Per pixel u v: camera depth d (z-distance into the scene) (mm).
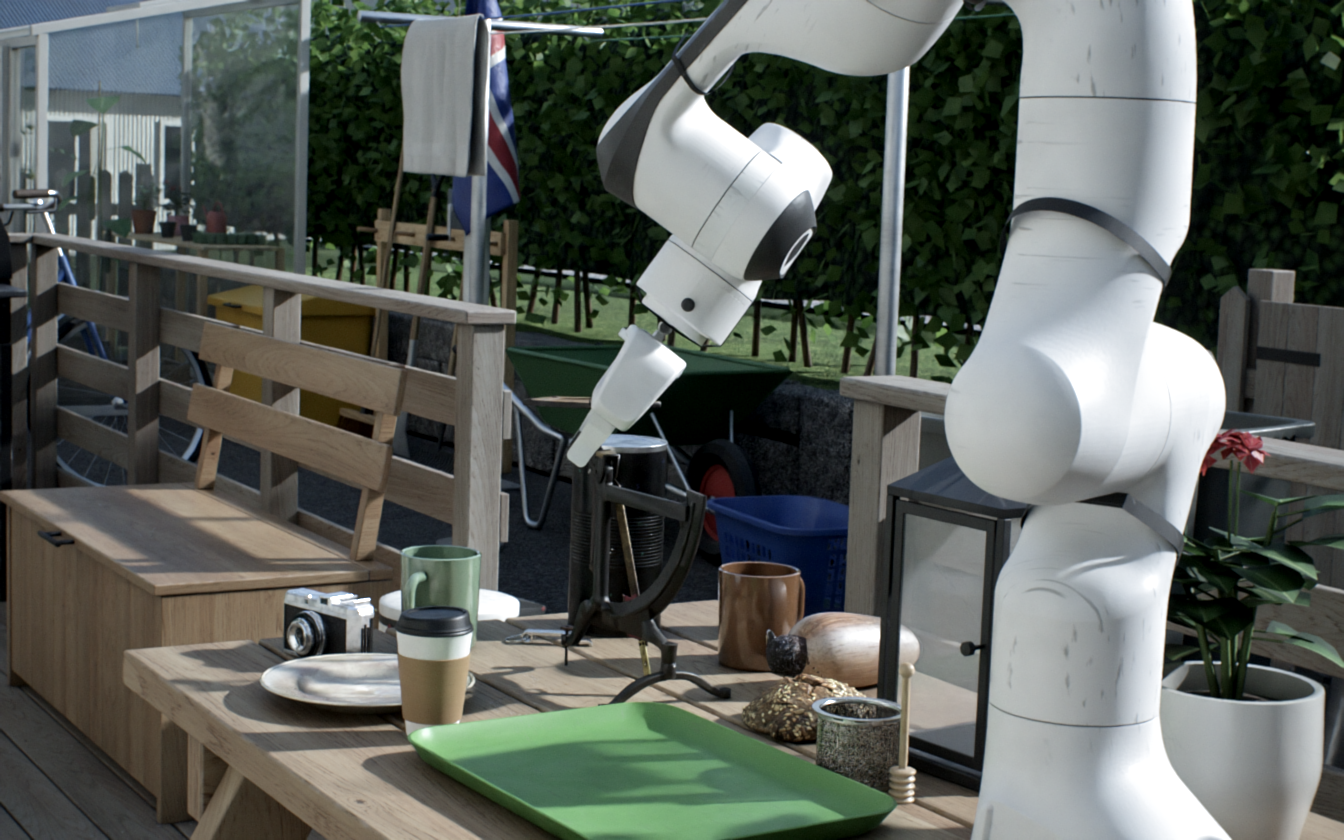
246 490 5397
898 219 4896
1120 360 1287
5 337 5728
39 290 6845
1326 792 2394
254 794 1911
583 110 8633
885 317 4919
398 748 1787
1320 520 4990
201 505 4767
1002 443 1268
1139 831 1313
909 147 6997
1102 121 1299
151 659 2064
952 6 1508
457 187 7852
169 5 9849
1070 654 1336
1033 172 1329
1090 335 1283
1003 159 6465
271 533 4451
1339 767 2636
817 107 7458
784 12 1547
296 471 5081
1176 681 1650
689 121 1676
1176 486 1370
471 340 4092
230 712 1880
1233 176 5764
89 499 4790
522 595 6179
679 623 2319
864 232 6937
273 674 1950
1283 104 5530
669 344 8731
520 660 2120
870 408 2998
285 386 5042
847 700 1766
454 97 6021
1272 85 5486
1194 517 3174
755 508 6396
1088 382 1269
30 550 4714
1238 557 1575
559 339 8857
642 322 9999
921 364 8325
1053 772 1342
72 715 4457
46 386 6893
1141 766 1349
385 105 10695
